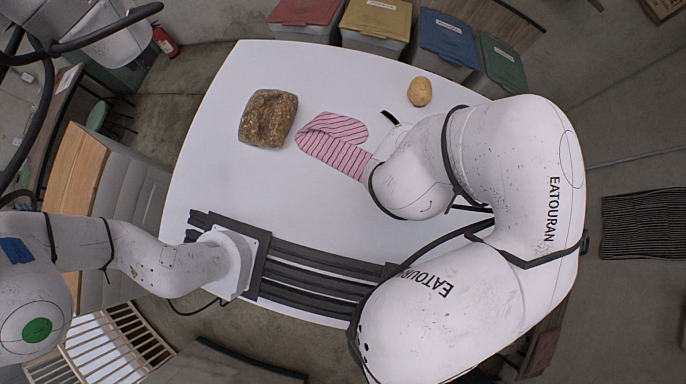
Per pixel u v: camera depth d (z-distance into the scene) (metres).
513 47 0.838
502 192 0.103
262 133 0.502
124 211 0.645
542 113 0.074
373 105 0.586
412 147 0.203
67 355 0.352
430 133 0.178
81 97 0.940
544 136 0.074
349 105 0.584
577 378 0.466
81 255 0.138
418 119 0.585
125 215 0.655
